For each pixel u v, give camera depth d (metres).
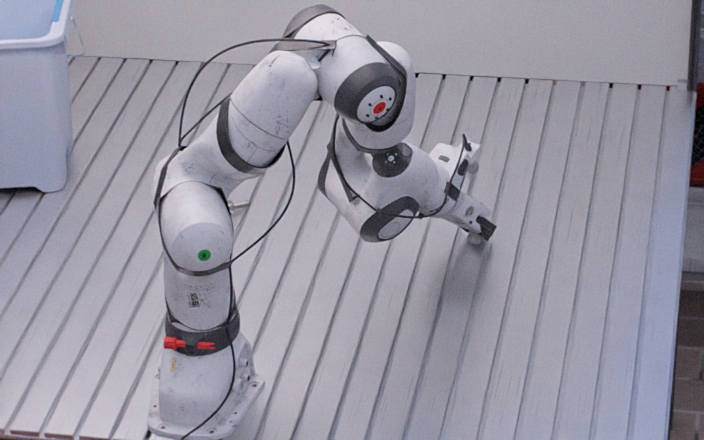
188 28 4.117
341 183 3.278
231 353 3.101
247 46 4.113
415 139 3.834
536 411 3.087
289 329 3.307
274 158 2.978
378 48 2.988
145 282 3.448
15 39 3.792
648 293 3.350
